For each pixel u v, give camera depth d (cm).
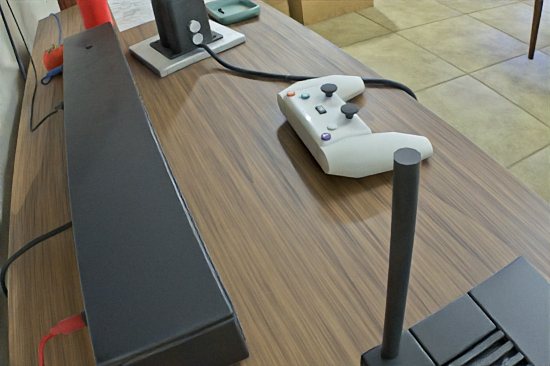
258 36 66.6
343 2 201.3
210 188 41.5
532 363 20.9
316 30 193.8
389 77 154.6
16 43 95.6
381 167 38.1
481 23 184.7
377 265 32.4
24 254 38.1
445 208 35.5
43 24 98.4
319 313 30.1
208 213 39.1
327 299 30.9
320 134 39.4
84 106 45.2
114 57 54.2
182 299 25.2
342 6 202.4
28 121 58.5
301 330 29.3
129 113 42.2
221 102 53.0
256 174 42.1
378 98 49.1
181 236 29.0
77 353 29.6
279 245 35.3
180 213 30.6
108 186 34.1
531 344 21.7
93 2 74.3
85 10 74.9
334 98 43.9
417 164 14.6
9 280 35.8
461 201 35.8
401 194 15.4
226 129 48.4
